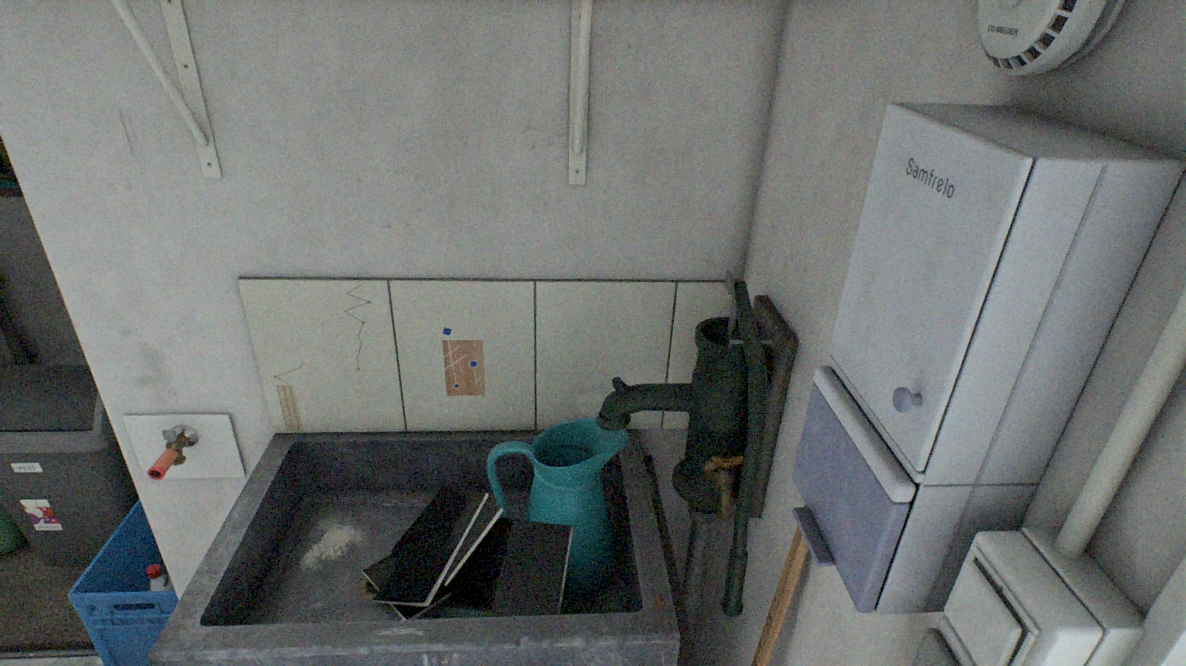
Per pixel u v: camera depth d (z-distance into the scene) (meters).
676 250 1.179
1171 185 0.382
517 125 1.057
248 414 1.282
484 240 1.146
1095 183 0.378
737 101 1.063
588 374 1.278
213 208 1.087
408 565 1.147
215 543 1.051
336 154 1.059
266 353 1.208
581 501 1.098
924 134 0.465
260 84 1.002
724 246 1.182
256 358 1.212
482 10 0.975
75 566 2.018
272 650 0.895
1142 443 0.398
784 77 1.007
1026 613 0.413
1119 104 0.423
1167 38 0.390
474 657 0.923
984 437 0.464
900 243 0.496
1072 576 0.429
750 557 1.171
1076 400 0.454
